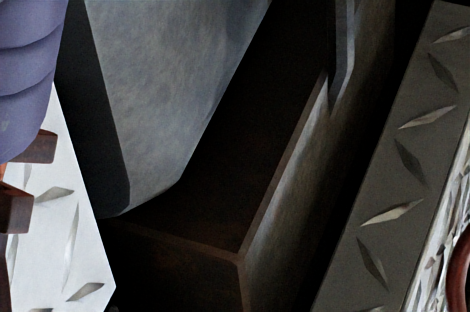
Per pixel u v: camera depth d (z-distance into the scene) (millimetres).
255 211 514
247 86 562
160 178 480
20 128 129
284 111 549
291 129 542
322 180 615
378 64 685
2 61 120
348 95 625
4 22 116
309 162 575
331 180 638
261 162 531
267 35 582
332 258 576
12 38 118
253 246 512
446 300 652
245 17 517
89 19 389
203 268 516
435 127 622
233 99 557
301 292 634
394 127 625
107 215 490
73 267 399
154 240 514
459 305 648
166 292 550
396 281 563
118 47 410
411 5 767
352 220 589
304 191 581
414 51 660
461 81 642
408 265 568
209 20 472
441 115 627
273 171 527
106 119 431
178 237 509
